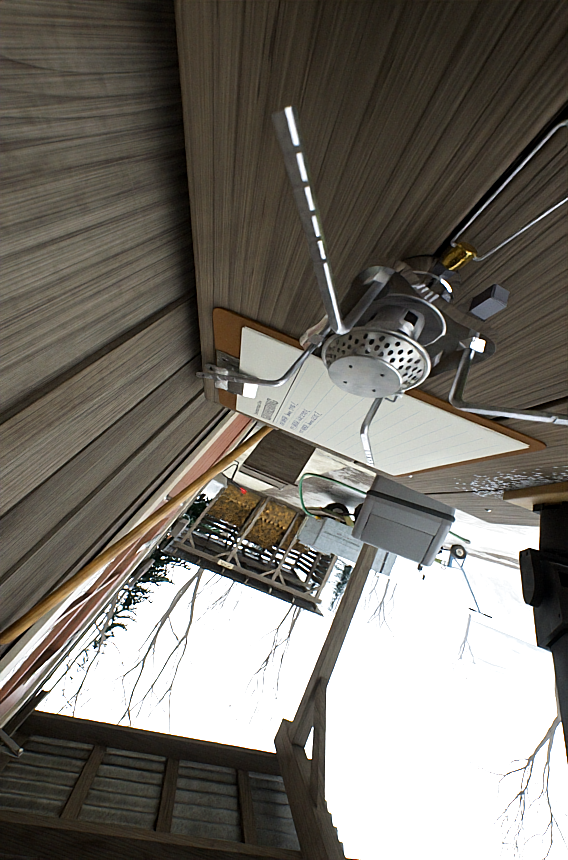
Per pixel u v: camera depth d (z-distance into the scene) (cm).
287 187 12.8
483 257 11.3
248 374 29.8
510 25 7.4
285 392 30.3
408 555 117.5
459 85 8.5
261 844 133.5
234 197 14.1
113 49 10.9
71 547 45.0
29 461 22.6
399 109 9.4
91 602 117.1
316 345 12.8
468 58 8.1
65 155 11.7
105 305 18.7
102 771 146.0
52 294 15.2
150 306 22.7
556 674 19.0
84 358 20.3
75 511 35.9
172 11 11.6
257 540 923.6
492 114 8.8
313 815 129.1
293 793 144.8
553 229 10.7
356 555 363.6
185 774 156.9
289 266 16.5
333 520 377.4
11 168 10.6
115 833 113.2
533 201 10.2
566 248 11.1
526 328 14.5
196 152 12.9
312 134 10.8
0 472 20.6
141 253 18.5
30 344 16.0
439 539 111.9
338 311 7.0
